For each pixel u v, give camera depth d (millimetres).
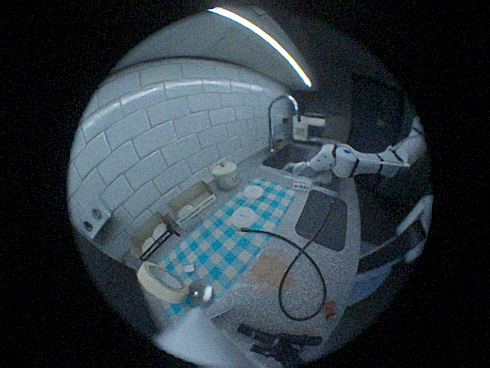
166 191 305
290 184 374
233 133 467
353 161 224
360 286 226
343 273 116
